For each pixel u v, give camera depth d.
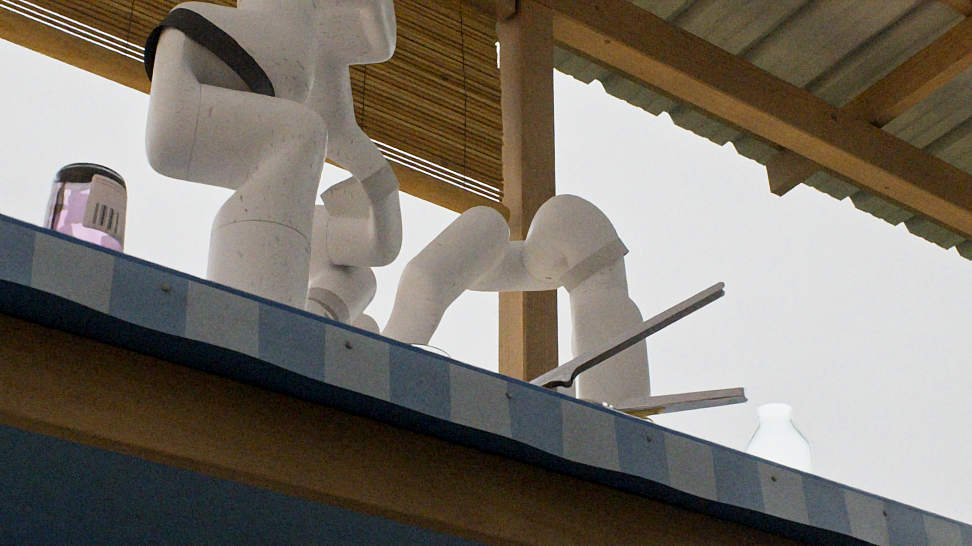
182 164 1.433
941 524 1.596
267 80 1.504
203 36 1.477
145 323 1.112
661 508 1.458
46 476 1.424
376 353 1.230
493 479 1.346
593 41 3.512
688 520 1.474
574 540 1.376
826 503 1.494
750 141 4.382
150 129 1.430
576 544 1.376
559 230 2.148
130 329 1.151
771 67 4.104
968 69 4.141
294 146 1.438
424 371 1.253
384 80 3.045
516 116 3.233
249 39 1.496
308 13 1.559
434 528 1.308
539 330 3.001
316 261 1.895
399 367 1.238
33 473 1.418
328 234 1.871
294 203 1.417
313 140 1.452
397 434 1.301
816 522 1.470
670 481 1.371
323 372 1.189
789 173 4.264
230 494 1.461
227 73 1.496
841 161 3.947
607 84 4.152
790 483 1.476
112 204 1.196
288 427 1.237
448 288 2.110
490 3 3.318
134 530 1.557
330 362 1.197
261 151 1.437
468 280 2.136
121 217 1.203
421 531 1.550
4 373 1.107
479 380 1.286
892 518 1.550
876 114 4.048
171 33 1.474
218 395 1.209
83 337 1.157
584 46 3.529
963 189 4.192
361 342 1.226
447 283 2.108
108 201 1.193
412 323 2.145
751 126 3.810
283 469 1.219
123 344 1.174
